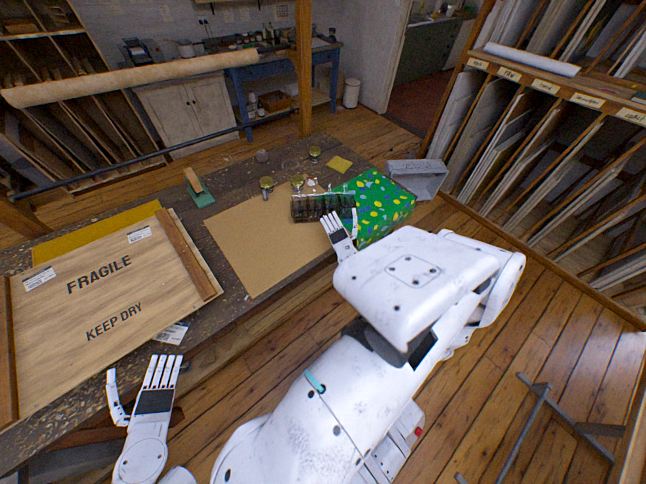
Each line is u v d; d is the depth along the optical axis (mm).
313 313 1735
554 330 1743
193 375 1280
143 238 886
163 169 2644
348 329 293
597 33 1618
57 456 781
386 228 1206
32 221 974
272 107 3071
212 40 2611
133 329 690
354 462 212
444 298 171
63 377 611
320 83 3697
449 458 1295
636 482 682
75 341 664
